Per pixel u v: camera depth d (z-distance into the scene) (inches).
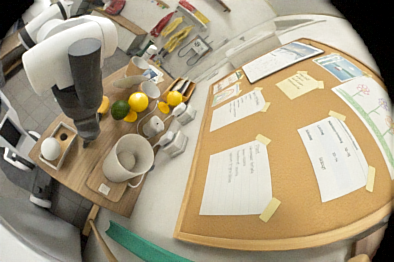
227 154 9.48
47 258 6.43
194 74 66.13
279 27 25.28
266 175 6.22
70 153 12.59
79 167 13.12
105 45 3.85
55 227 17.64
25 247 4.45
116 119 16.62
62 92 4.43
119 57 61.77
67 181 11.56
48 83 2.90
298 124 5.90
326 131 4.11
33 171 20.95
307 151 4.81
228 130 11.02
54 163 10.06
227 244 5.36
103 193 13.48
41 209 20.58
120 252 12.77
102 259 15.13
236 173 7.90
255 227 5.10
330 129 3.90
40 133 27.82
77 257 12.30
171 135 15.57
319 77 5.17
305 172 4.50
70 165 12.30
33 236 7.78
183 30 54.66
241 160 8.17
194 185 10.25
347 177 2.42
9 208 6.58
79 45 2.43
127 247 8.97
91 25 2.64
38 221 13.29
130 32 51.42
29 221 10.13
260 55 14.42
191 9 40.82
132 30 50.82
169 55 75.70
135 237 9.31
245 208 6.11
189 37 61.78
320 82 5.01
